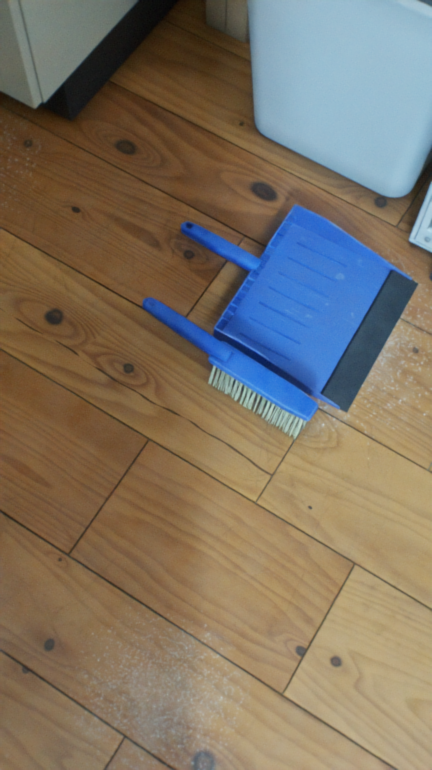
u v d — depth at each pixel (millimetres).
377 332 1266
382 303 1283
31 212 1345
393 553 1136
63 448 1188
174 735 1041
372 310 1276
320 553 1135
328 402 1217
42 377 1231
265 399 1186
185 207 1354
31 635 1086
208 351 1181
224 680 1068
